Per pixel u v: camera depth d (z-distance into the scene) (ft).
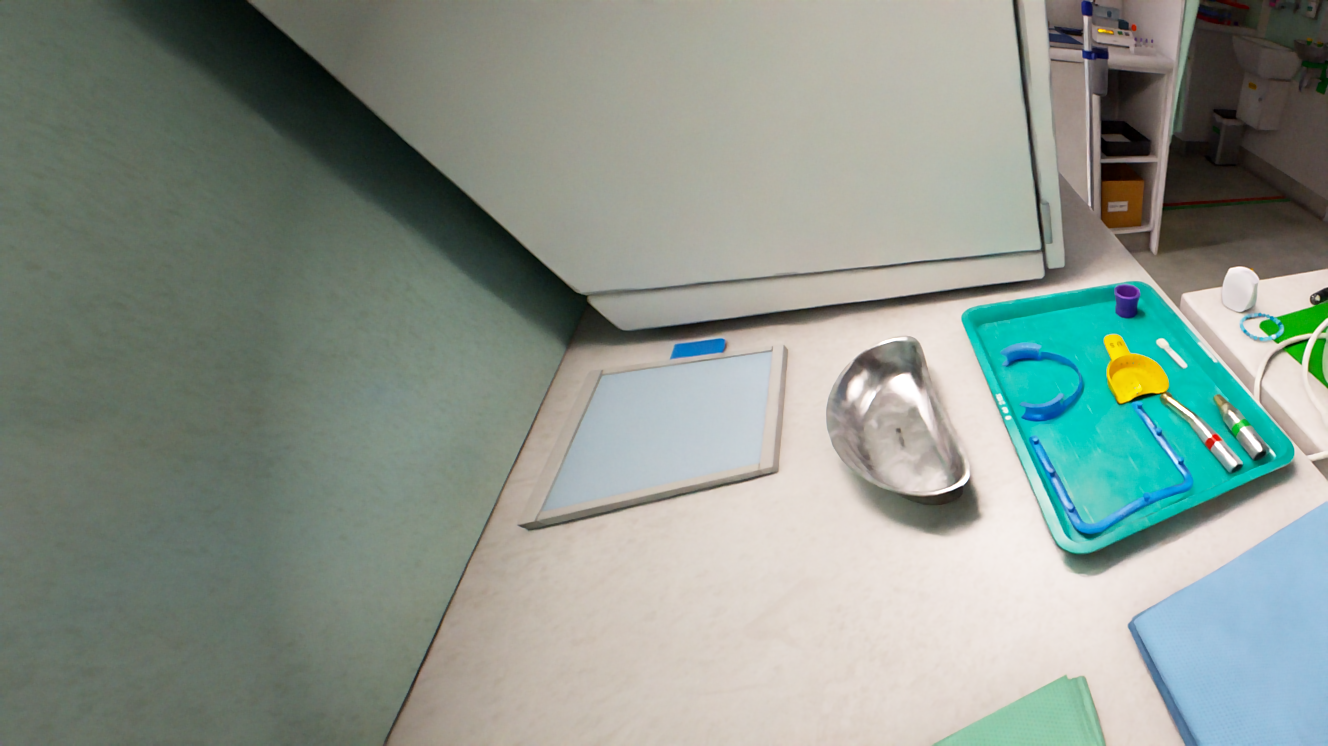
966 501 1.079
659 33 0.880
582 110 0.904
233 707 0.553
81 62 0.603
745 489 1.014
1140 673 0.884
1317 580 0.995
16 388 0.491
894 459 1.123
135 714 0.494
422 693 0.706
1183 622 0.827
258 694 0.572
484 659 0.745
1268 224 9.971
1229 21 10.347
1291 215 10.569
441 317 0.926
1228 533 1.132
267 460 0.643
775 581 0.894
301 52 0.846
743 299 1.288
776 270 1.274
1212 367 1.492
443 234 0.986
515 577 0.830
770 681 0.784
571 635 0.785
